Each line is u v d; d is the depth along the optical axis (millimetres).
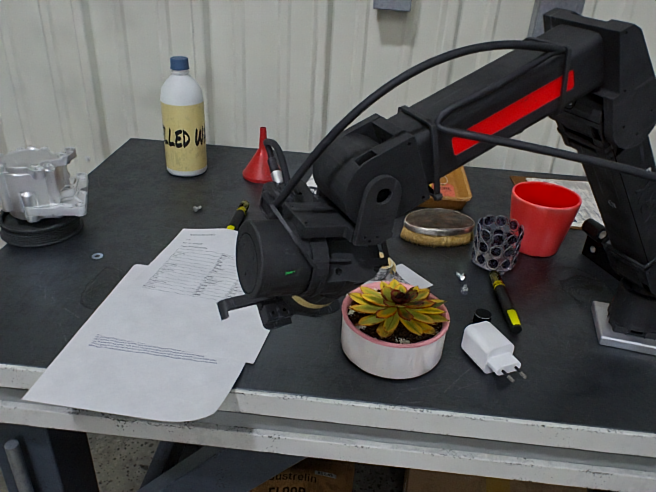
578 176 1251
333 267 462
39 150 888
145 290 790
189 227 956
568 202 939
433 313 676
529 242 919
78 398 614
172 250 886
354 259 473
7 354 668
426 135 436
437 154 440
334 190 439
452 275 871
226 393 619
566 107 535
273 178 566
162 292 788
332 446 680
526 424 621
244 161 1219
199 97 1074
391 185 430
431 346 654
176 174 1128
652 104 503
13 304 750
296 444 684
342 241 474
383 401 636
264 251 426
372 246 493
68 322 725
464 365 696
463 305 805
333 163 443
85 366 656
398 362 650
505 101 451
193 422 692
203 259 866
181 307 760
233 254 879
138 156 1211
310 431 682
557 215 878
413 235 944
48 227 871
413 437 672
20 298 762
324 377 664
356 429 674
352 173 420
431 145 437
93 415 693
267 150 572
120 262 852
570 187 1184
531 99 463
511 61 474
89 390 625
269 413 648
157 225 956
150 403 613
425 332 652
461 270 885
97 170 1137
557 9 509
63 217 918
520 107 462
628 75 473
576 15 489
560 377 686
